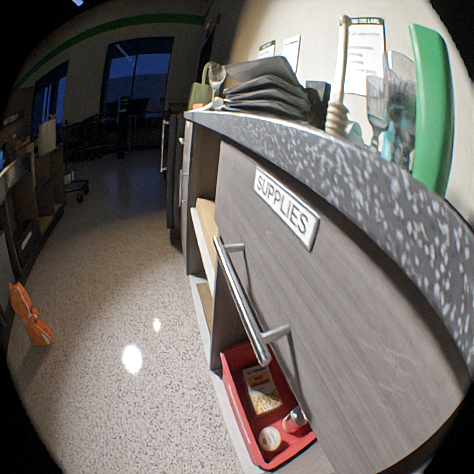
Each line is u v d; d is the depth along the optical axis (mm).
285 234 179
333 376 112
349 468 64
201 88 1405
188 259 1112
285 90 322
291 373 165
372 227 72
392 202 60
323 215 131
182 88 4312
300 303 158
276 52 790
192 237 1053
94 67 2647
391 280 75
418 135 73
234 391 497
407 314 61
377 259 86
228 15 1532
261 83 304
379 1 171
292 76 311
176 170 1346
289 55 688
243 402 609
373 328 85
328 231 127
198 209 902
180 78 4155
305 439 379
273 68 304
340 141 88
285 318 179
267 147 163
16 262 360
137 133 4272
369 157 71
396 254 59
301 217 153
